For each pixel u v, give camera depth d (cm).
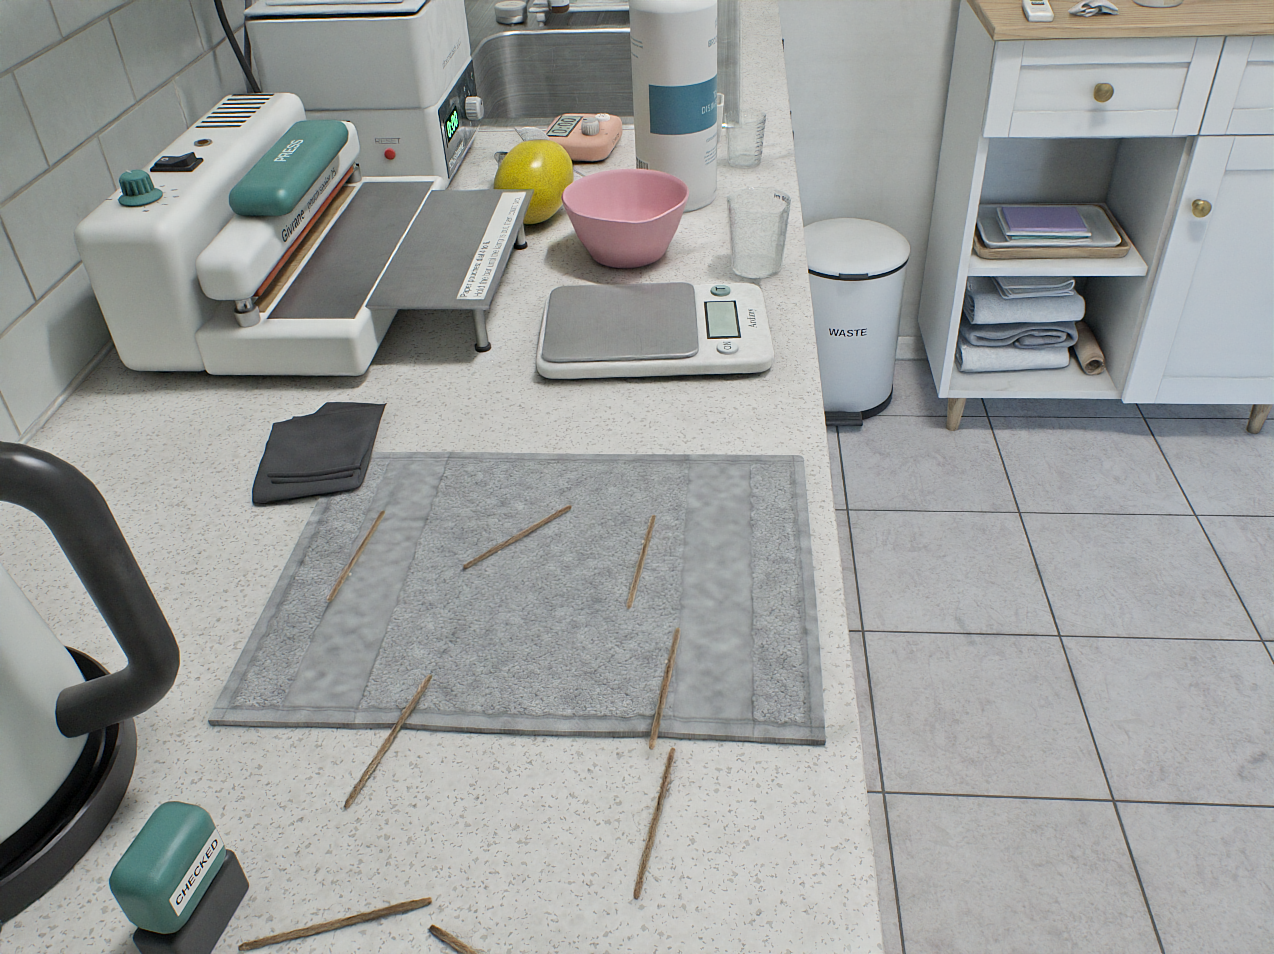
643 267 97.9
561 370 81.6
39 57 80.6
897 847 150.2
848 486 215.5
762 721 55.2
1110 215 213.6
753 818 51.1
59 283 83.3
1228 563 193.3
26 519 71.7
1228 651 176.7
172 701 58.4
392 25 100.6
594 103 167.0
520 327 89.9
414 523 69.1
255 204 82.1
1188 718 166.1
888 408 237.0
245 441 78.1
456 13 113.2
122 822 52.3
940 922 141.2
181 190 81.4
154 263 77.9
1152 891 143.5
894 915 142.2
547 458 74.2
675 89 99.5
